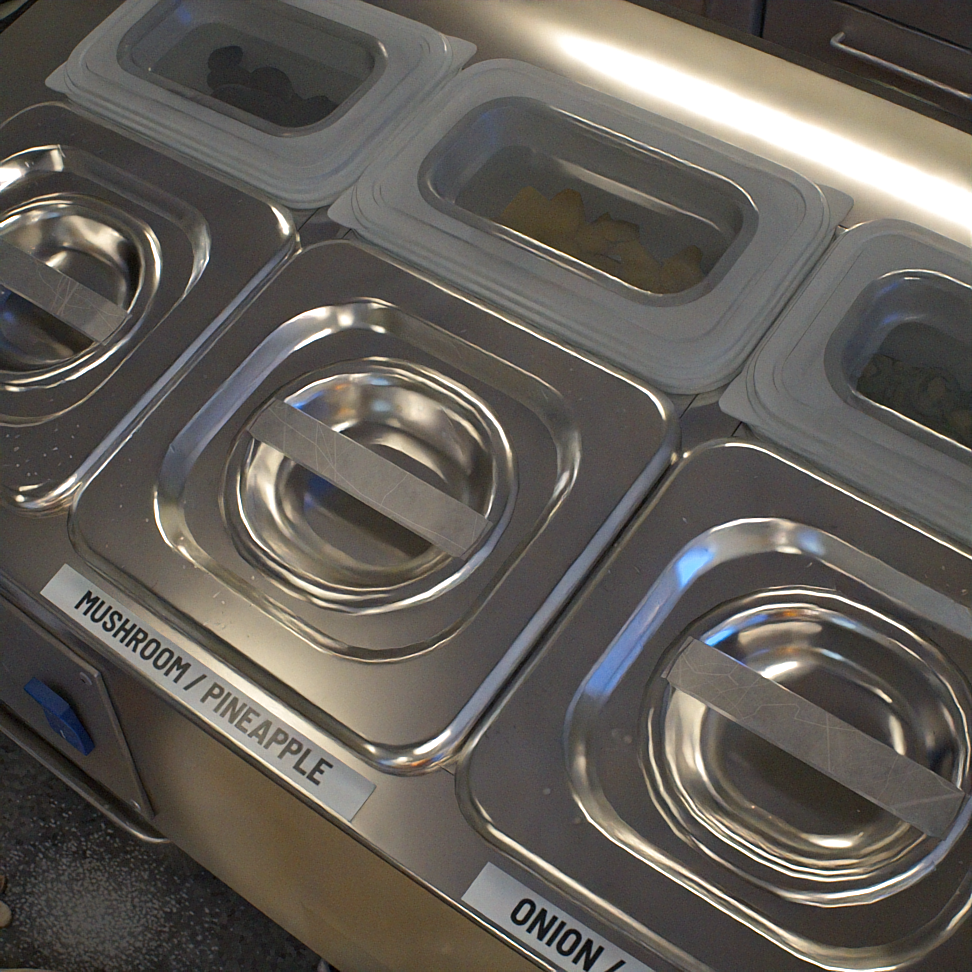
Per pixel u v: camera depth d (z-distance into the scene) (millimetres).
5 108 638
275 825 477
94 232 593
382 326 532
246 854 522
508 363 506
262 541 491
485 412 504
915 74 1900
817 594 449
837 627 447
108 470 510
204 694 467
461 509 483
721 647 451
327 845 456
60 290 565
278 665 459
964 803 406
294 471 525
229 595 475
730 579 459
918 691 435
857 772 415
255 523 499
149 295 558
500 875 421
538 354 506
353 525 511
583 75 587
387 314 529
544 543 467
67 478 512
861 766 416
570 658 445
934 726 431
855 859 417
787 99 570
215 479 510
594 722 440
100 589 494
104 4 666
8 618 522
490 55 602
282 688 456
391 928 469
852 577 452
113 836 796
